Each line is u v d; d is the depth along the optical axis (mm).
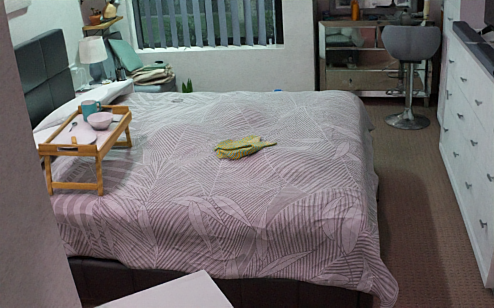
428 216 3031
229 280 2225
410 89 4218
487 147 2425
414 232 2896
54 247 1052
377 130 4243
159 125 2990
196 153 2631
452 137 3290
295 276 2126
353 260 2054
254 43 4613
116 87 3426
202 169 2478
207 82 4704
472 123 2746
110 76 4341
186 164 2536
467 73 2852
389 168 3625
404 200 3220
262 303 2244
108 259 2414
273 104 3223
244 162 2461
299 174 2314
